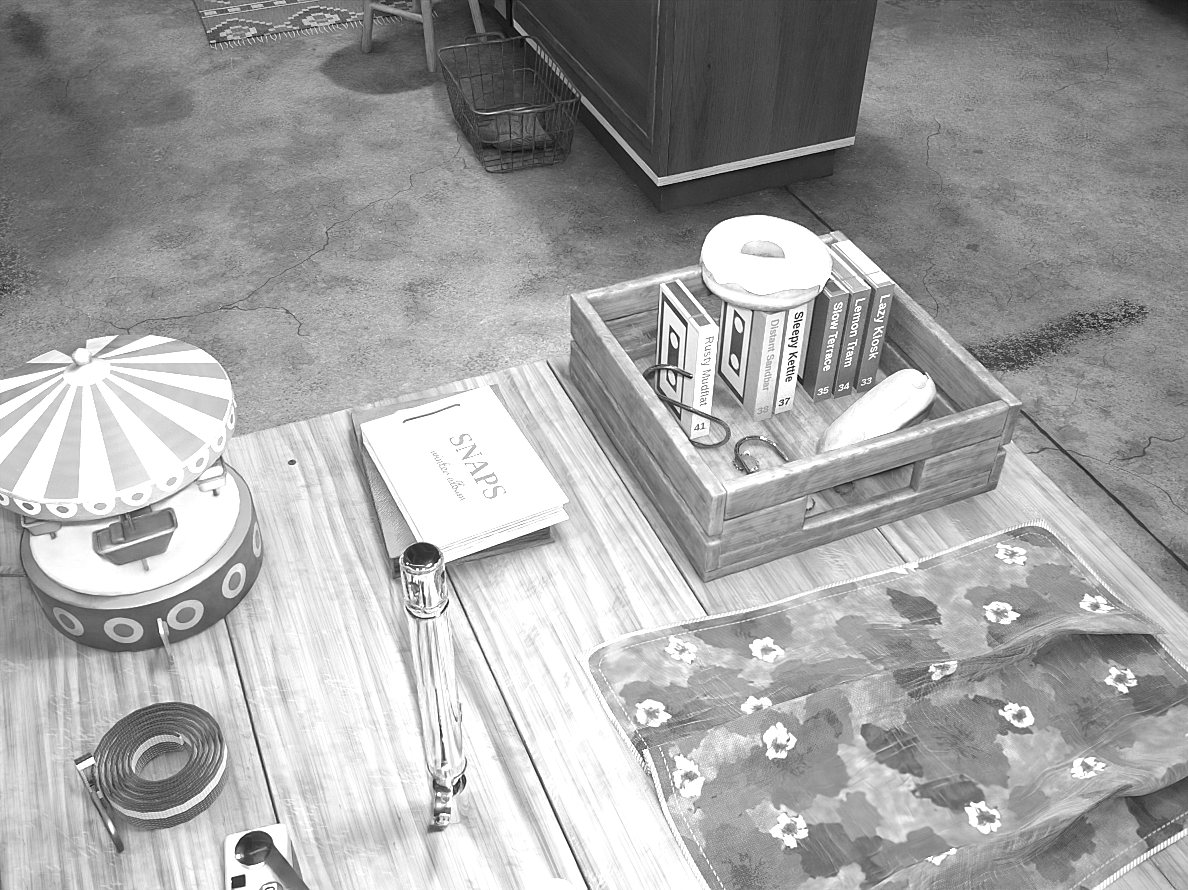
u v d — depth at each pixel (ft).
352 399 7.137
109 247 8.331
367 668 2.753
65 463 2.469
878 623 2.852
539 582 2.946
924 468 3.005
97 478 2.461
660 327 3.274
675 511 3.000
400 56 10.589
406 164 9.191
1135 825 2.461
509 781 2.537
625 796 2.512
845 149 9.385
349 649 2.793
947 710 2.668
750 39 7.991
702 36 7.835
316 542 3.042
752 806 2.491
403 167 9.157
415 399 3.457
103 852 2.414
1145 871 2.392
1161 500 6.533
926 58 10.594
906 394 2.920
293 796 2.509
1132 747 2.579
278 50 10.671
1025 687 2.715
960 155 9.321
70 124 9.645
